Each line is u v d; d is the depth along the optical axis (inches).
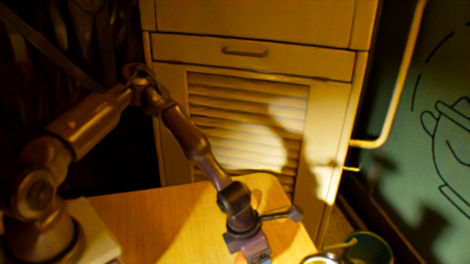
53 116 110.40
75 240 20.00
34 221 17.52
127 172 60.92
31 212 16.73
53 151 18.33
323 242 46.47
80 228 20.98
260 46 32.43
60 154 18.90
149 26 34.75
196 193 35.59
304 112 35.14
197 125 40.20
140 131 102.09
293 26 30.46
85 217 23.08
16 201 15.90
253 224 22.96
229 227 23.71
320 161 37.17
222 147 40.81
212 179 22.51
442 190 44.16
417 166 48.92
